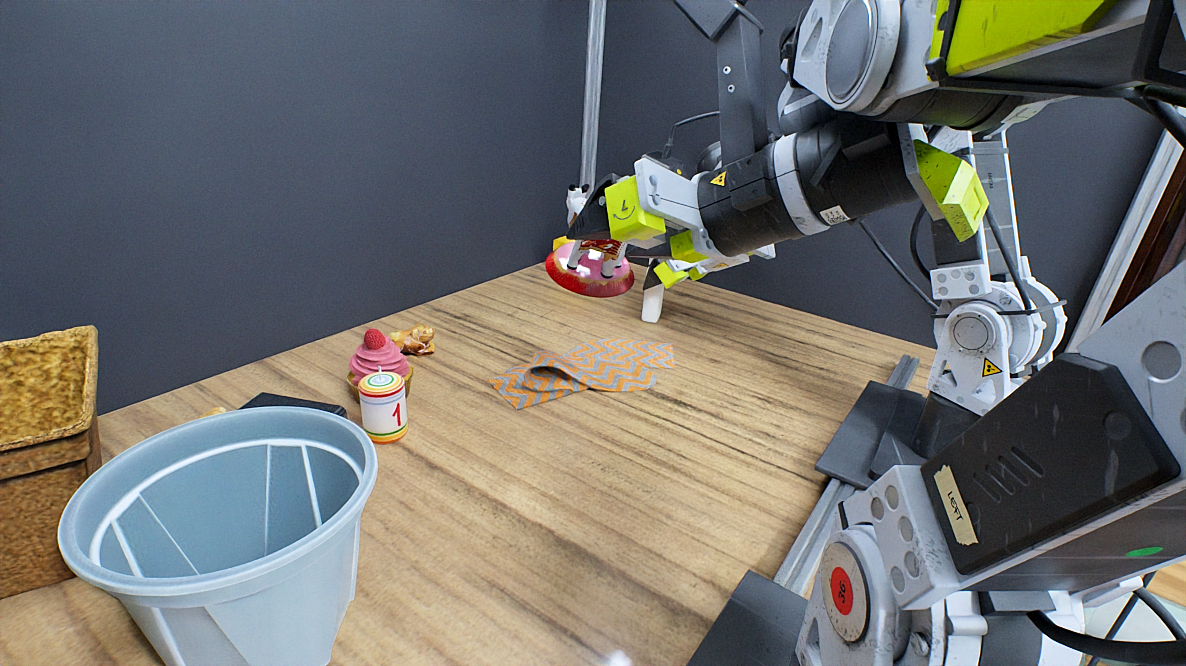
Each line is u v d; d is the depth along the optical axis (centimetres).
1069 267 71.9
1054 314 47.9
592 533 47.4
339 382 65.2
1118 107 64.9
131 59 50.6
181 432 36.6
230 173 59.7
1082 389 14.5
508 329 80.2
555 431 59.7
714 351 78.4
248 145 60.3
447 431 58.5
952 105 24.1
